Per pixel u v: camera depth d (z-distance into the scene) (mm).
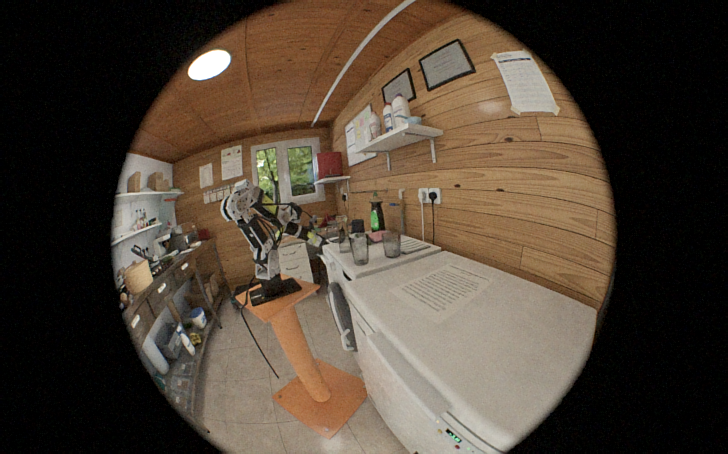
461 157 708
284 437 529
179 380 470
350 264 801
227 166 1830
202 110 813
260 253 612
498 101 426
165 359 550
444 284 551
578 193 256
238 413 600
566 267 342
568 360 118
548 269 421
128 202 485
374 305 500
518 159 460
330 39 580
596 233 198
